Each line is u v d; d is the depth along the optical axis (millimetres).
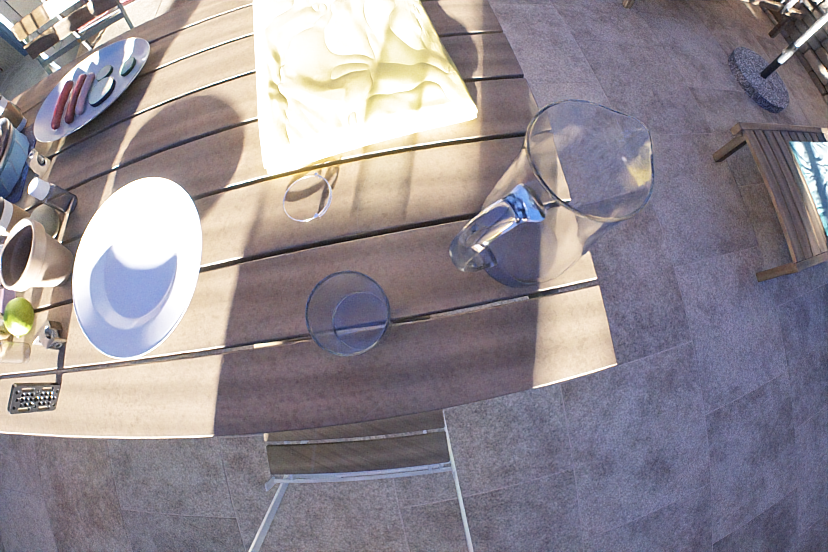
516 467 1022
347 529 978
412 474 603
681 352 1092
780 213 902
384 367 387
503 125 457
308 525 979
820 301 1116
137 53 505
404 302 403
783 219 895
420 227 442
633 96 1350
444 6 519
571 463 1019
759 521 903
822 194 907
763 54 1502
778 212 910
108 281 406
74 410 368
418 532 975
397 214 427
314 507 995
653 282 1153
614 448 1024
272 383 383
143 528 946
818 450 950
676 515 948
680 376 1072
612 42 1435
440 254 416
